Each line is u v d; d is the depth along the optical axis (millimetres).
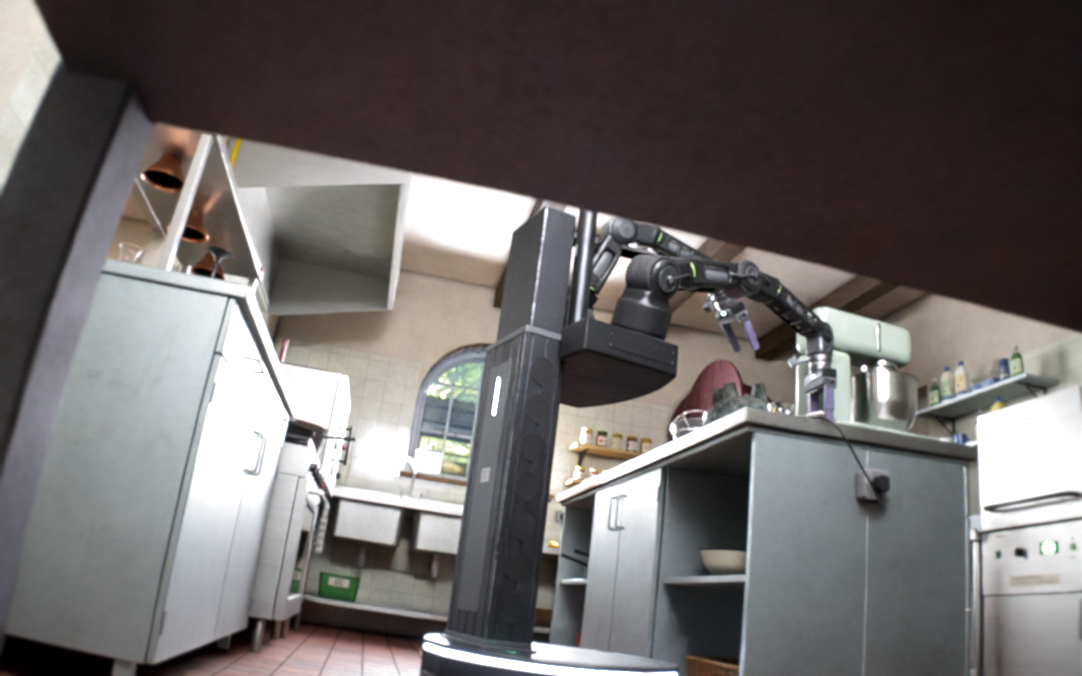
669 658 2308
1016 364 3991
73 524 1503
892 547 1931
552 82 246
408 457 5804
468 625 1603
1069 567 2841
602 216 4803
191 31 236
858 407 2276
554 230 1877
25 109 1562
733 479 2547
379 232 4495
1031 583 3025
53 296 237
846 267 342
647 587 2409
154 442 1600
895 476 2000
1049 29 188
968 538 1997
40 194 244
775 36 212
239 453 2101
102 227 266
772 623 1793
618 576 2710
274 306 4922
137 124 278
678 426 2646
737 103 244
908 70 216
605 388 1938
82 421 1574
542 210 1897
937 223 295
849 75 222
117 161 267
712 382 5619
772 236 325
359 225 4435
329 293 5037
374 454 5486
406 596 5225
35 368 231
